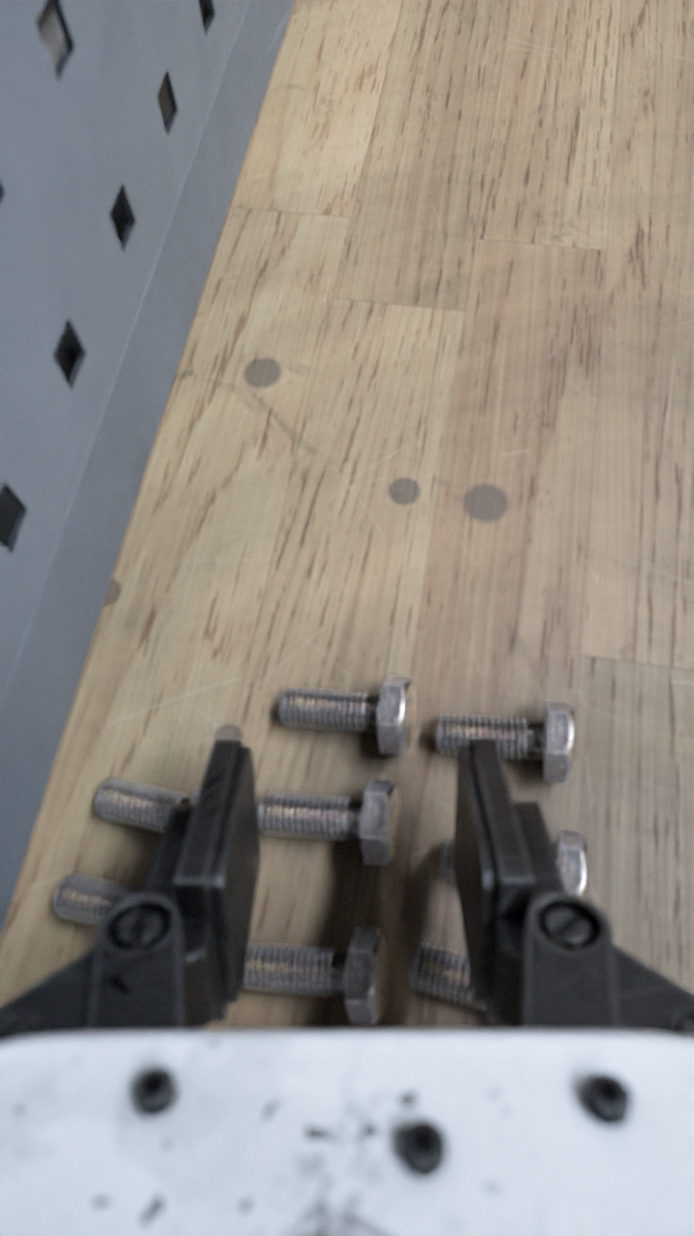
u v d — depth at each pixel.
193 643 0.208
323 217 0.264
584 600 0.208
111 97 0.159
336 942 0.179
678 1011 0.106
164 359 0.207
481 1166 0.071
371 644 0.206
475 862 0.132
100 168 0.159
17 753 0.160
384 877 0.184
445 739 0.186
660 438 0.226
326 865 0.185
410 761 0.194
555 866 0.132
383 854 0.174
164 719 0.201
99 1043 0.083
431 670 0.202
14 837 0.163
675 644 0.202
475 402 0.233
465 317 0.245
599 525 0.216
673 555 0.212
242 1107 0.076
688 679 0.199
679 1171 0.070
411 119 0.281
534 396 0.233
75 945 0.181
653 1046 0.081
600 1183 0.070
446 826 0.188
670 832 0.185
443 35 0.298
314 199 0.268
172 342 0.211
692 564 0.210
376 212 0.264
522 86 0.285
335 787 0.192
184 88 0.194
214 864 0.124
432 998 0.174
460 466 0.225
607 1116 0.073
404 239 0.259
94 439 0.174
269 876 0.185
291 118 0.284
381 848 0.172
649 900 0.179
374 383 0.237
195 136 0.205
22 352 0.141
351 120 0.282
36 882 0.187
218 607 0.212
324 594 0.212
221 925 0.125
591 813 0.187
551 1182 0.070
